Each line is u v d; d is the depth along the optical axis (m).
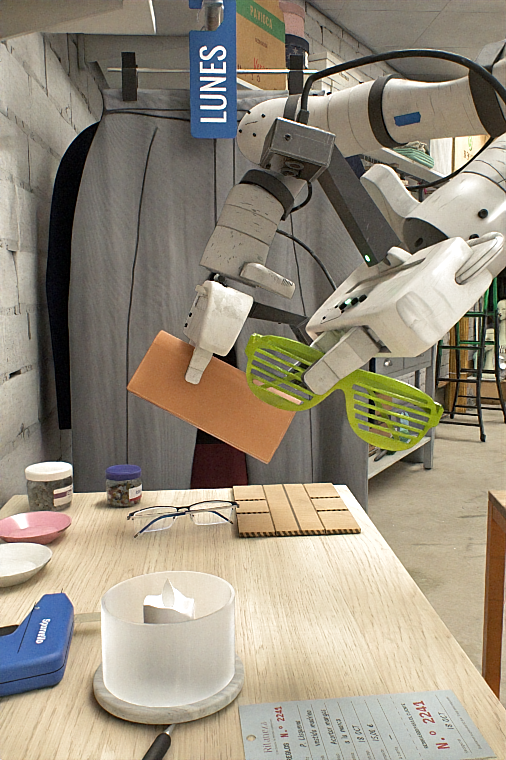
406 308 0.383
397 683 0.523
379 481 4.204
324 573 0.725
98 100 2.004
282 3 3.122
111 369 1.149
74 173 1.220
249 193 0.799
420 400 0.482
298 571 0.731
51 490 0.942
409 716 0.481
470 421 6.044
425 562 2.961
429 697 0.503
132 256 1.136
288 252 1.162
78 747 0.453
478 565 2.924
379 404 0.491
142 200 1.132
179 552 0.787
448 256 0.391
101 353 1.148
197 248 1.157
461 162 5.494
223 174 1.140
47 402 1.296
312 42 4.007
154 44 1.694
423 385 6.226
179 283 1.162
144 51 1.695
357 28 4.332
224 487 1.415
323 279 1.168
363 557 0.767
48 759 0.442
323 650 0.571
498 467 4.501
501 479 4.221
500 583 1.115
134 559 0.768
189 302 1.171
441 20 4.215
